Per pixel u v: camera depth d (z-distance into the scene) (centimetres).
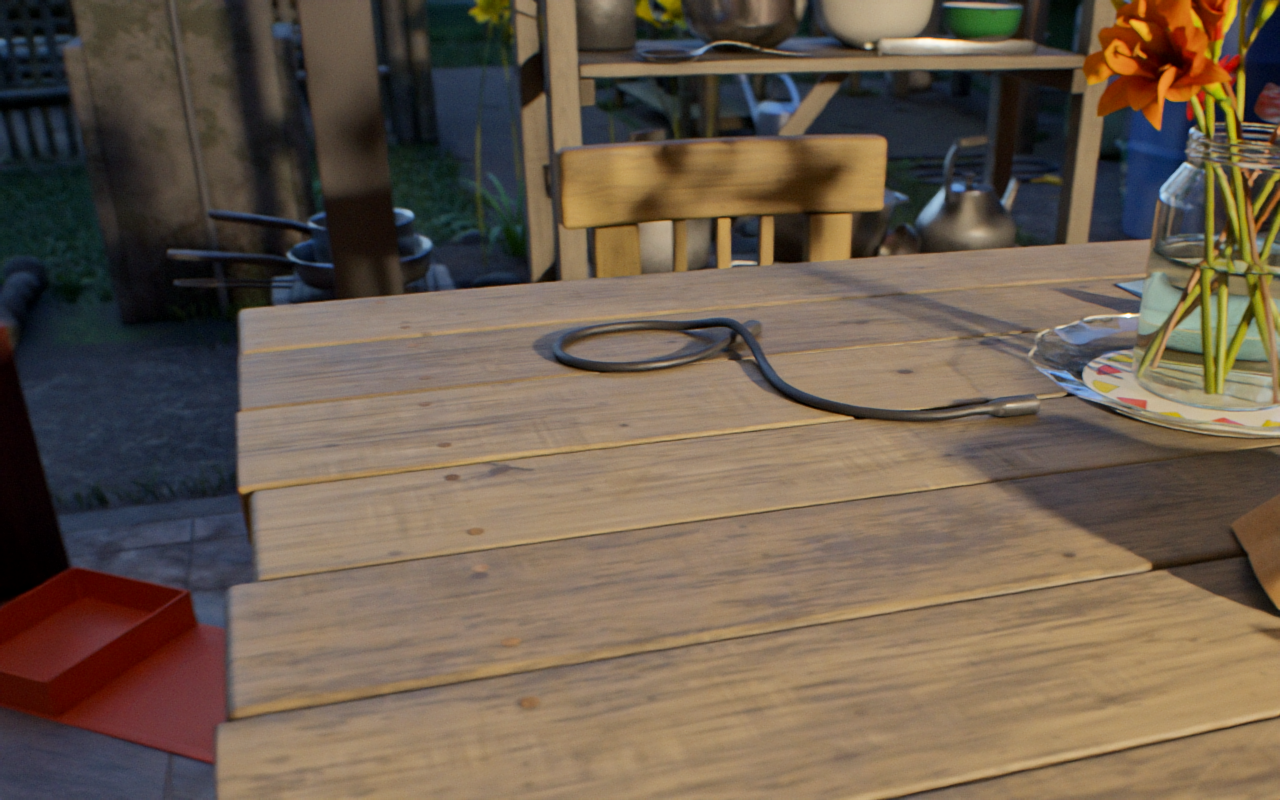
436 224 473.6
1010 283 117.8
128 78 335.3
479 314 107.0
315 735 54.0
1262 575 64.3
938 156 598.0
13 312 351.6
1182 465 80.4
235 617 62.4
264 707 55.9
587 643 60.7
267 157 355.7
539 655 59.7
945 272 120.5
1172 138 435.8
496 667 58.9
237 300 372.2
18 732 189.7
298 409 87.7
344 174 188.4
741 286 115.2
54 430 294.4
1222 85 85.7
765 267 121.0
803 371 95.4
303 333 102.4
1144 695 57.5
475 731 54.4
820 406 88.2
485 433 84.1
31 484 218.1
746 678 58.3
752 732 54.7
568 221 132.2
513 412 87.5
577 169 130.0
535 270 244.9
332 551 69.3
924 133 662.7
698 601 64.4
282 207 363.4
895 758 53.2
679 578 66.4
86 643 210.8
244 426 85.0
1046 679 58.6
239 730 54.2
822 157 137.7
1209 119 81.9
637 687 57.5
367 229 193.3
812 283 116.4
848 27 221.3
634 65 202.7
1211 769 52.7
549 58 198.3
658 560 68.1
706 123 562.0
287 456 80.6
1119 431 86.1
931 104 754.7
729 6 208.5
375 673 58.2
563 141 205.0
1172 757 53.4
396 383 92.3
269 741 53.6
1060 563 68.5
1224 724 55.9
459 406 88.4
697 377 94.0
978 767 52.7
